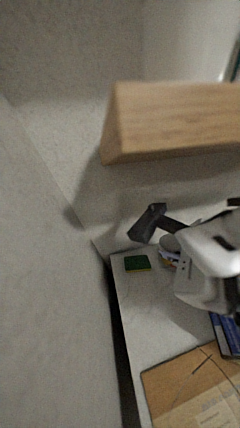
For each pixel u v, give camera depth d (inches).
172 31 2.97
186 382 6.75
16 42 5.01
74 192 10.15
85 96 6.54
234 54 6.86
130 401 9.58
